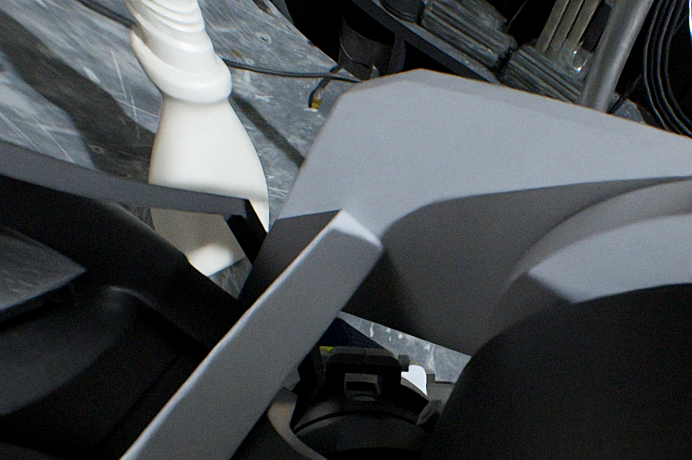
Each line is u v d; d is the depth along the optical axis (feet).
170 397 0.192
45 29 1.423
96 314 0.185
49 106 1.299
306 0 6.115
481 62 4.738
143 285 0.197
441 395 0.613
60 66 1.378
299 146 1.560
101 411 0.176
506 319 0.177
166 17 0.726
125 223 0.218
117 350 0.185
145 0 0.719
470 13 4.582
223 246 1.135
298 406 0.323
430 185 0.170
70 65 1.393
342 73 1.872
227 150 0.934
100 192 0.169
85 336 0.179
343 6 7.333
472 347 0.237
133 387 0.184
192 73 0.781
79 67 1.401
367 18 5.915
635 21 0.620
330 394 0.418
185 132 0.853
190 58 0.764
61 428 0.170
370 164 0.173
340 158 0.176
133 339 0.191
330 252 0.186
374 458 0.249
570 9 4.255
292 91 1.704
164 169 0.898
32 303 0.182
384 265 0.214
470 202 0.169
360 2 4.778
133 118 1.379
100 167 1.254
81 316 0.181
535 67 4.414
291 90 1.705
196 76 0.785
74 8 1.502
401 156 0.165
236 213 0.233
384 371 0.426
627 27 0.623
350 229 0.196
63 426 0.170
